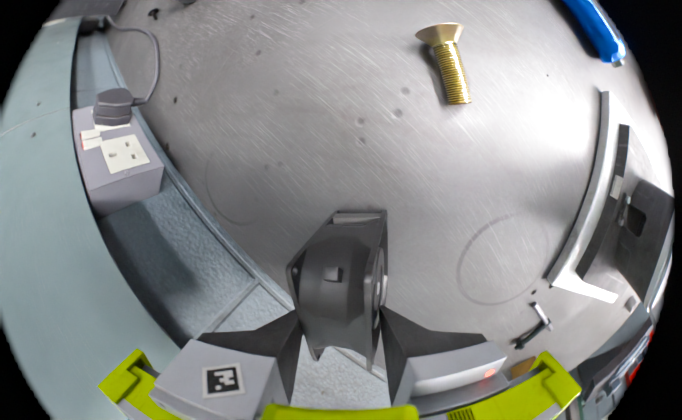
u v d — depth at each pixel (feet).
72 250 0.227
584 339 0.328
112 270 0.301
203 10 0.396
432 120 0.374
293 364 0.271
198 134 0.582
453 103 0.313
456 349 0.195
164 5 0.405
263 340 0.241
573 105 0.206
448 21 0.266
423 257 0.492
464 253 0.450
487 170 0.367
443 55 0.268
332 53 0.380
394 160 0.433
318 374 0.607
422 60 0.329
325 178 0.501
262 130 0.506
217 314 0.538
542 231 0.351
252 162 0.552
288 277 0.296
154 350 0.278
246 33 0.407
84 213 0.290
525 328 0.446
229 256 0.703
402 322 0.297
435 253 0.477
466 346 0.195
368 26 0.330
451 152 0.384
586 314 0.316
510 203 0.369
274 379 0.186
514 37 0.216
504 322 0.469
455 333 0.229
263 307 0.665
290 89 0.442
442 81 0.334
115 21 0.511
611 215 0.173
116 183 0.395
